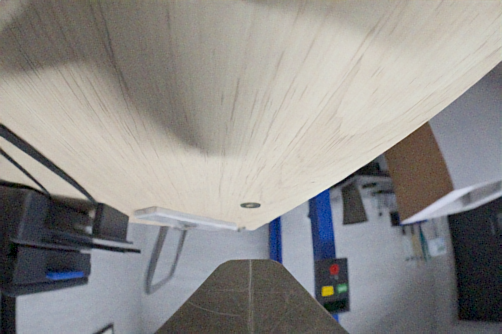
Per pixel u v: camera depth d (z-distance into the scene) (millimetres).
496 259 1129
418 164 681
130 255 1192
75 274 235
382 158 2026
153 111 76
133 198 208
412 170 771
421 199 700
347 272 791
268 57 54
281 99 71
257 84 65
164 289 1403
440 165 482
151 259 447
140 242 1407
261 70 59
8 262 132
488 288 1121
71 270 237
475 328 1000
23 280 142
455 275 1602
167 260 1503
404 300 1643
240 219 316
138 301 1260
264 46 51
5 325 193
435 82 53
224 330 50
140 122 83
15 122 70
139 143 99
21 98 56
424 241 1856
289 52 52
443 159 455
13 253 149
